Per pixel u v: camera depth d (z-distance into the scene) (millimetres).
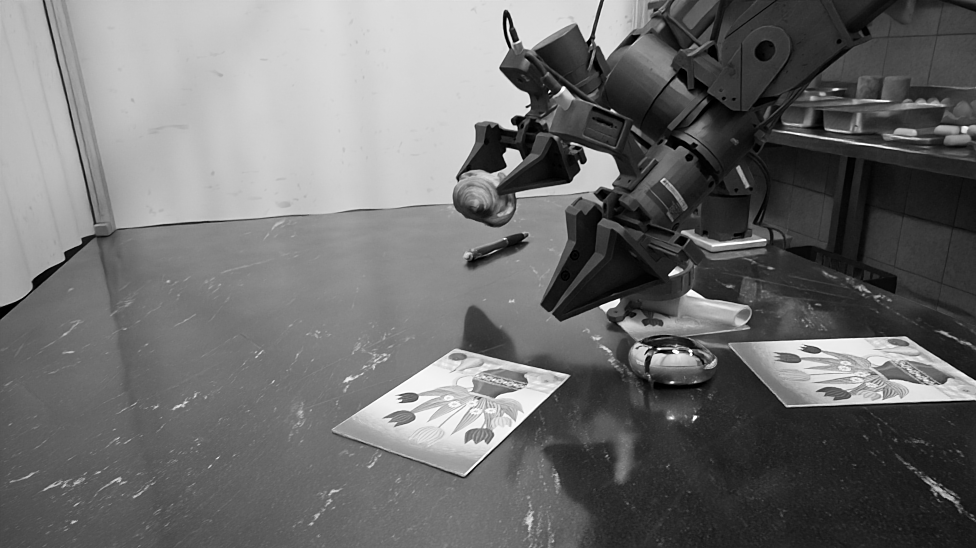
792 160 3082
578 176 1269
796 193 3077
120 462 464
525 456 456
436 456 456
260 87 1088
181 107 1074
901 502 405
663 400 524
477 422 497
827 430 479
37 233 875
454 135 1180
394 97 1140
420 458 455
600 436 477
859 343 611
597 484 425
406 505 411
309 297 765
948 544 372
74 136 1021
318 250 947
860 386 536
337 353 620
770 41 470
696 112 502
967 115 2054
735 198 886
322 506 412
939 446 459
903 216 2541
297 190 1149
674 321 670
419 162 1189
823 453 453
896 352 593
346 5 1087
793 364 575
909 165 1646
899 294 2591
